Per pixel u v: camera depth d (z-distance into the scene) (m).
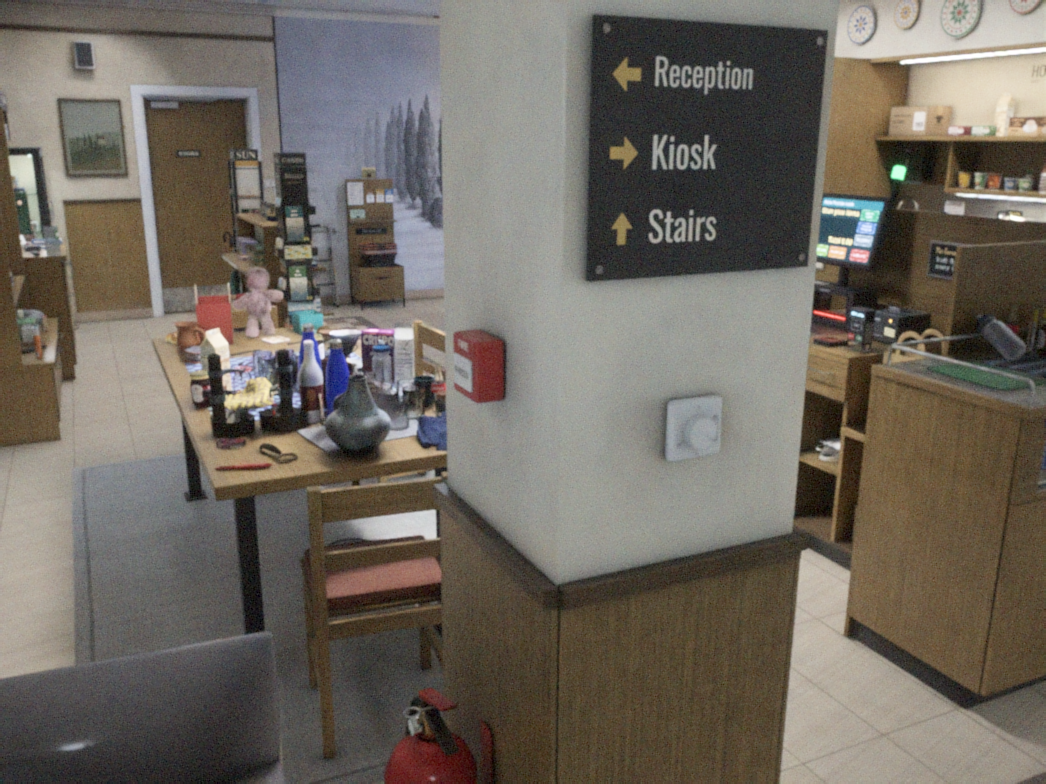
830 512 4.096
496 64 1.206
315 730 2.761
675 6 1.087
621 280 1.146
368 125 9.486
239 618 3.402
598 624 1.250
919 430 2.899
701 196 1.150
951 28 6.358
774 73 1.152
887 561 3.079
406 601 2.624
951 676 2.891
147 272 8.916
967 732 2.776
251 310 4.531
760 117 1.159
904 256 4.058
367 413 2.845
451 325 1.463
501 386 1.288
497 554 1.331
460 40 1.305
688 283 1.191
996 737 2.754
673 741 1.366
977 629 2.783
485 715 1.487
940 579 2.888
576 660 1.249
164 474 4.848
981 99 6.228
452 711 1.641
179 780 1.786
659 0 1.076
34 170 7.474
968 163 6.297
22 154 7.411
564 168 1.077
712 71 1.113
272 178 9.210
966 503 2.769
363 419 2.833
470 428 1.437
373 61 9.352
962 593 2.819
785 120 1.176
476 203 1.317
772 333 1.271
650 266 1.143
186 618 3.400
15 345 5.179
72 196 8.494
